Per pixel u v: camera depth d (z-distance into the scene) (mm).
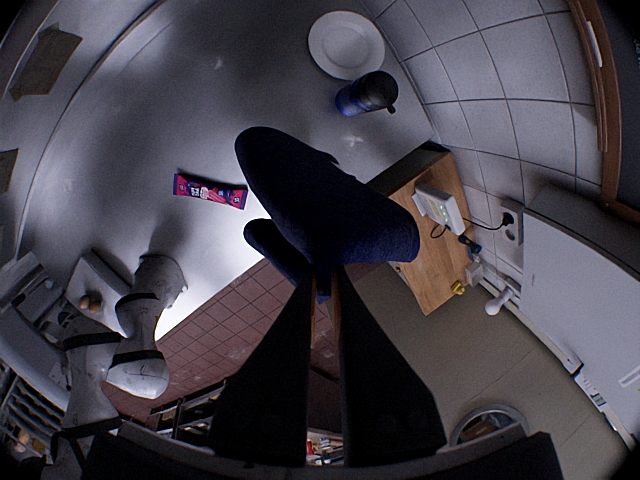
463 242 743
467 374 704
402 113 537
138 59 339
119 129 405
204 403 2156
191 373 2141
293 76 453
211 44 375
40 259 460
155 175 485
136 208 507
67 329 242
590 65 81
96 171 429
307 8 372
